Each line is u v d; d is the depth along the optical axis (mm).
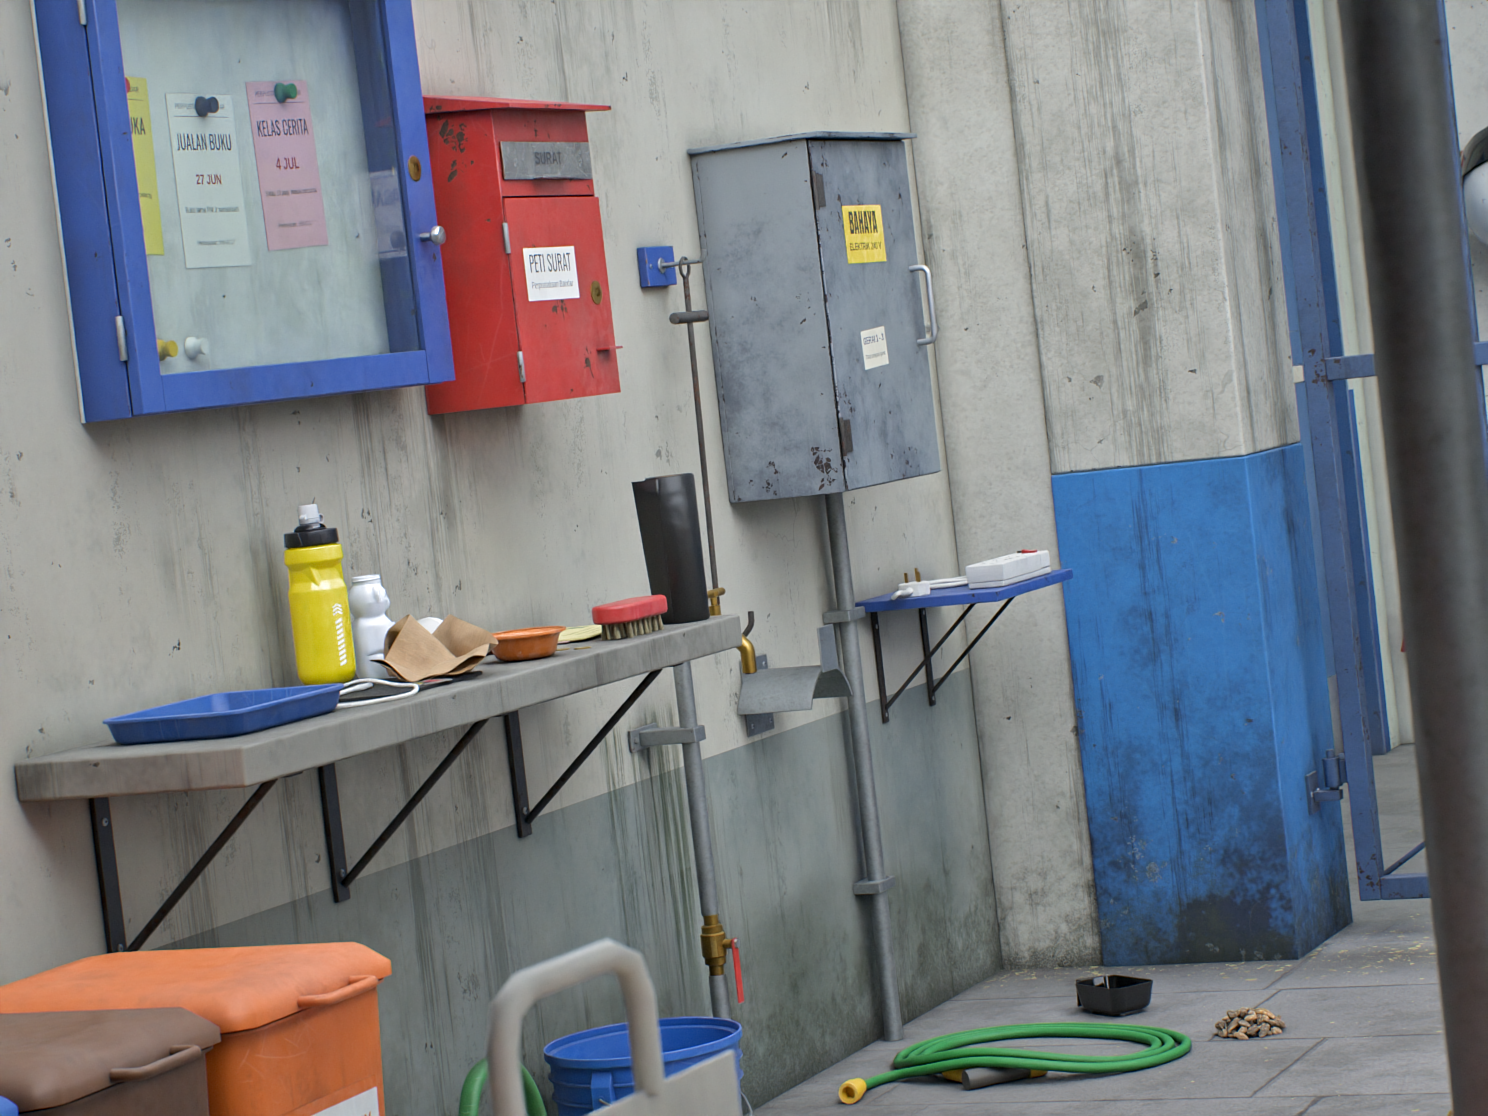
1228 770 6572
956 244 6703
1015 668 6731
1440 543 1524
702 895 5509
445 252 5000
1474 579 1525
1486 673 1528
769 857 5918
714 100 5964
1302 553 6774
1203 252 6506
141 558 4388
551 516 5338
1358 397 9329
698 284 5852
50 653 4208
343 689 4566
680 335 5777
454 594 5063
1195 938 6625
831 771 6167
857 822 6248
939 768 6599
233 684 4546
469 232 4982
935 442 6150
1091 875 6708
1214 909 6606
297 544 4573
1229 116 6591
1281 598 6632
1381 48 1514
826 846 6124
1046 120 6602
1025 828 6752
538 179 5060
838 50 6448
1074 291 6609
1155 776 6628
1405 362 1522
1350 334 9309
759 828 5893
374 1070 3852
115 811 4298
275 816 4608
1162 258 6537
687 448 5767
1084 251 6595
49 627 4210
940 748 6611
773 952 5902
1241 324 6554
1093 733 6669
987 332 6694
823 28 6395
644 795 5535
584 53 5555
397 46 4864
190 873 4215
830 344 5794
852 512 6337
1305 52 9183
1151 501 6584
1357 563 9247
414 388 5009
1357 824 6652
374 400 4910
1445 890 1538
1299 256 6600
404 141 4860
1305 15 9174
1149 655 6612
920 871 6481
